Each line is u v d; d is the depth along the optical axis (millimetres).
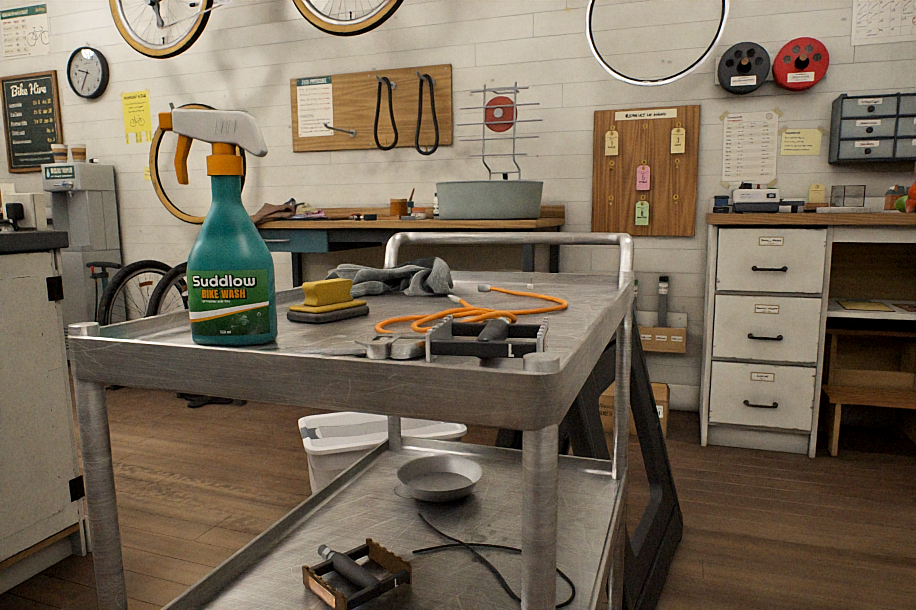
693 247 2779
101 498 575
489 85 2979
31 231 1504
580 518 918
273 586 756
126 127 3746
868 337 2571
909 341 2416
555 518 433
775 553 1679
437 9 3011
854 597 1480
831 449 2332
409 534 877
